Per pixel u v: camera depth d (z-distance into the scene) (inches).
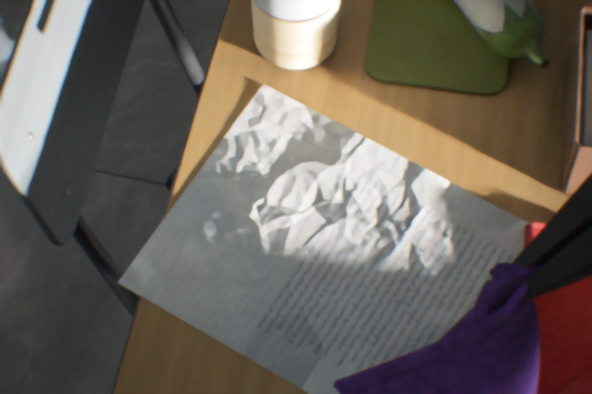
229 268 44.93
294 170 46.58
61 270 77.65
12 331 75.95
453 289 44.52
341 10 49.61
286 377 43.18
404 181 46.36
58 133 48.90
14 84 45.67
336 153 46.87
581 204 23.65
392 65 48.32
